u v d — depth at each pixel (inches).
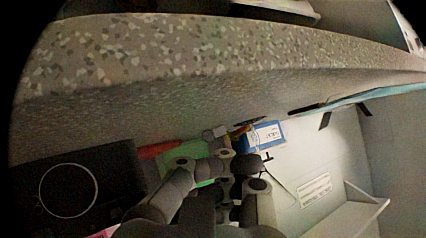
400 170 44.58
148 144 12.37
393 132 44.16
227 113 8.47
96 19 2.47
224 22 3.50
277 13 18.52
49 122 3.11
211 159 6.63
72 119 3.41
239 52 3.59
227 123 12.97
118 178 7.39
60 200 5.96
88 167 6.82
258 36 3.86
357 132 50.20
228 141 19.06
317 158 41.16
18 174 5.40
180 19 3.09
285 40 4.23
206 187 7.10
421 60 11.57
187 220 2.80
